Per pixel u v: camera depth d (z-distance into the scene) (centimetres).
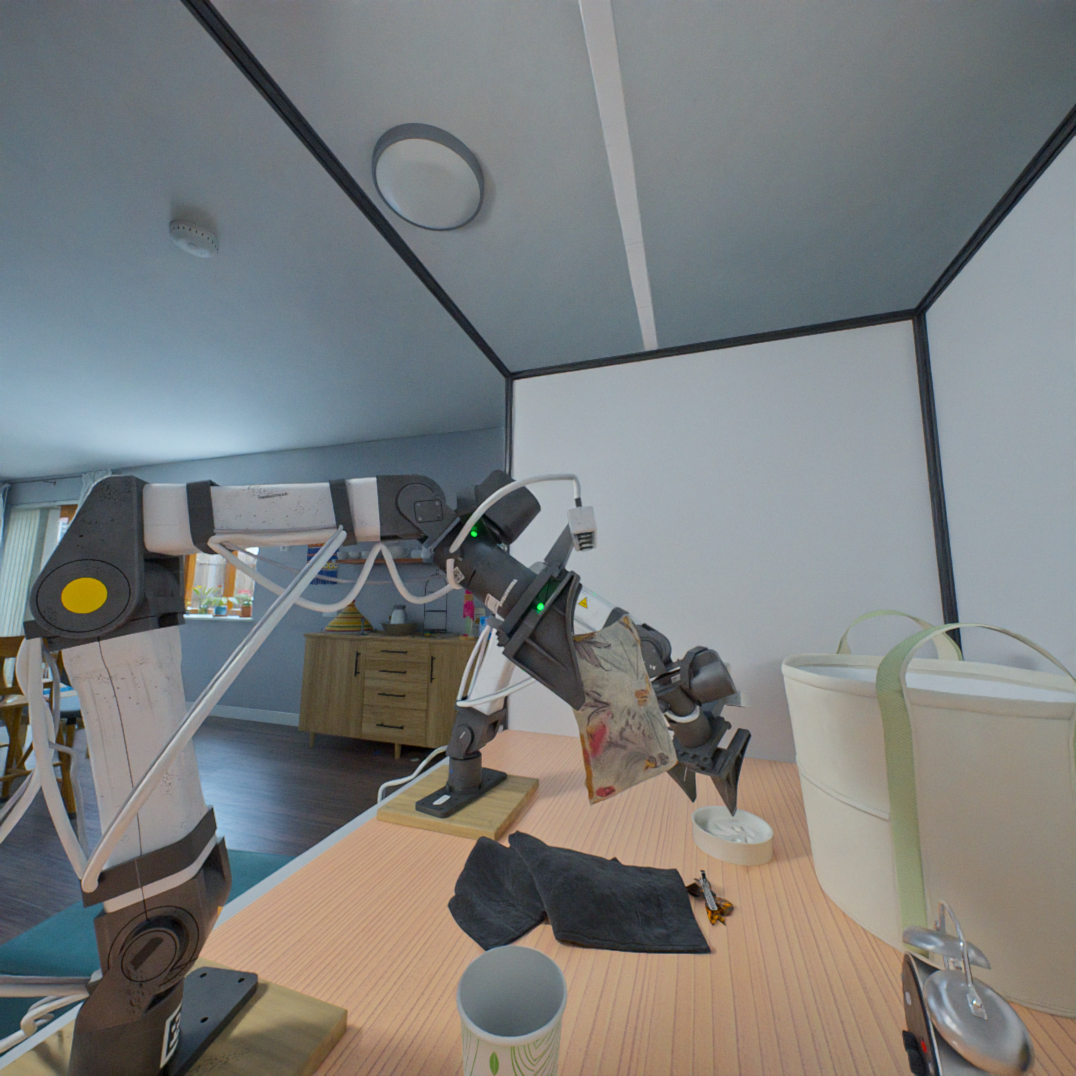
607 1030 41.9
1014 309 81.2
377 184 142.0
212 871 39.1
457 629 344.8
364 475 391.0
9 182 148.5
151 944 33.3
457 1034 41.4
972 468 94.1
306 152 136.0
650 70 113.8
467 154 133.3
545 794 89.9
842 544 111.2
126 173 144.2
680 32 106.3
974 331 92.3
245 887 114.8
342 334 230.9
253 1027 40.0
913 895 50.4
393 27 106.0
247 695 399.3
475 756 85.8
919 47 109.3
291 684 386.2
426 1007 44.0
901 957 51.0
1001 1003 29.9
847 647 81.2
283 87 118.8
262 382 285.5
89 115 127.1
